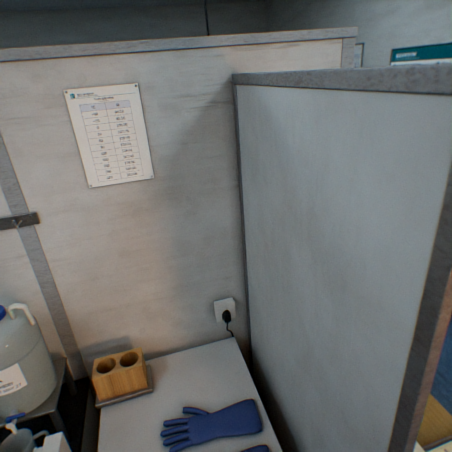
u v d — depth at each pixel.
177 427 1.035
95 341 1.275
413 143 0.399
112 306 1.235
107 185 1.056
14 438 1.116
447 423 0.953
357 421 0.658
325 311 0.706
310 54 1.072
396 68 0.398
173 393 1.169
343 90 0.510
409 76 0.382
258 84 0.827
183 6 5.596
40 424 1.155
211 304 1.362
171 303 1.304
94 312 1.224
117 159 1.028
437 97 0.356
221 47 0.990
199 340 1.421
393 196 0.447
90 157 1.004
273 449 0.972
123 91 0.958
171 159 1.080
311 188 0.667
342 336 0.654
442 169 0.366
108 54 0.917
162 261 1.219
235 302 1.393
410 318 0.458
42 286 1.126
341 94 0.517
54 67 0.894
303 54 1.065
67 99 0.927
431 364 0.443
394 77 0.403
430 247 0.402
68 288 1.158
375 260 0.510
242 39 0.992
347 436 0.713
